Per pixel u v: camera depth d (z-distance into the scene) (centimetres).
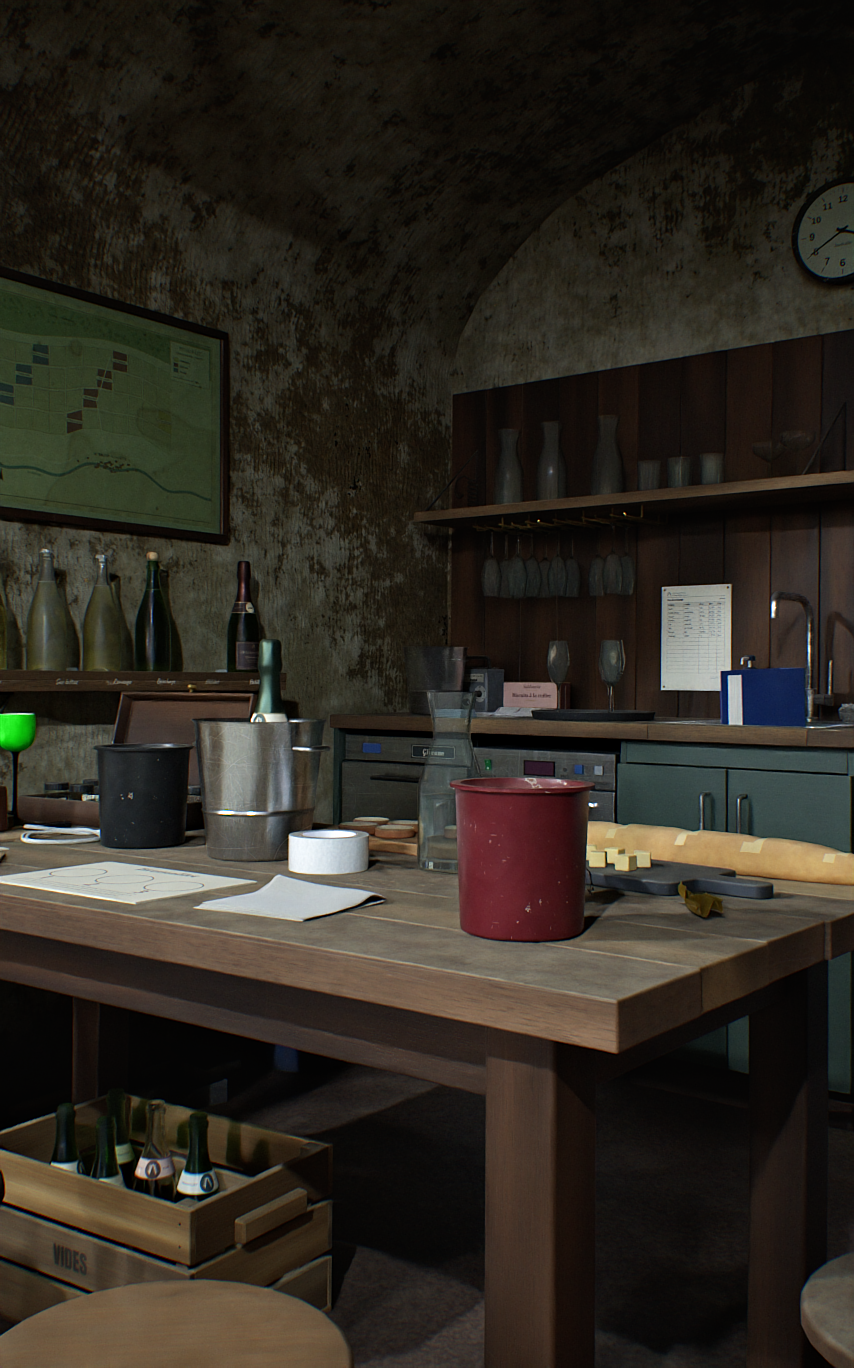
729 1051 314.0
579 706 407.6
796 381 366.0
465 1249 239.3
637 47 348.9
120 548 331.8
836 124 363.3
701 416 383.3
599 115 375.3
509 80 351.5
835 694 358.6
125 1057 260.9
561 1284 122.7
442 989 122.1
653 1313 215.4
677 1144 294.1
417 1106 318.1
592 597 405.0
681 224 391.7
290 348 380.3
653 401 393.0
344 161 356.9
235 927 141.8
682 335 389.8
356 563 404.1
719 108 384.2
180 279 346.7
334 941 134.4
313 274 381.3
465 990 120.5
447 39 328.2
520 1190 123.8
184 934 143.7
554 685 397.0
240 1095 325.7
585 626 406.5
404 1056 135.8
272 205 358.4
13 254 307.5
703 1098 325.9
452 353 438.9
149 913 150.1
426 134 358.8
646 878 166.6
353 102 339.5
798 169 369.5
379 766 382.0
